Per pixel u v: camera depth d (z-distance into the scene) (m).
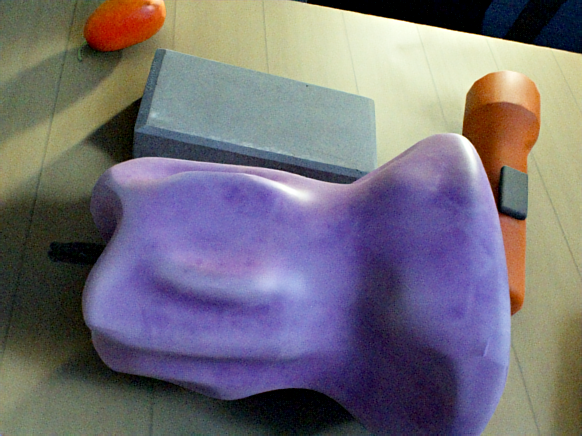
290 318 0.152
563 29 2.224
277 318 0.151
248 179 0.164
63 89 0.257
